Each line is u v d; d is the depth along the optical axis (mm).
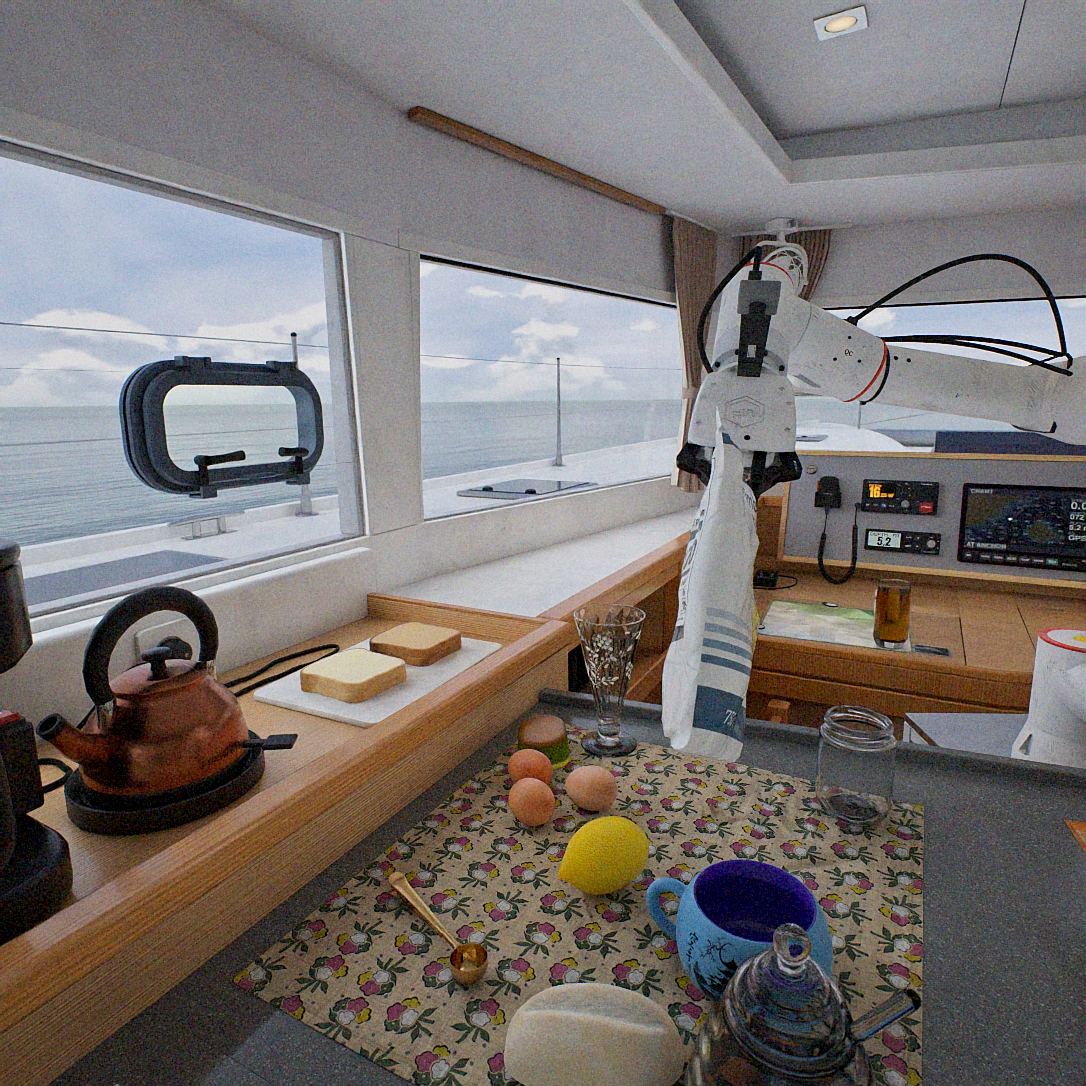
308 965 536
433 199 1360
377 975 526
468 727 847
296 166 1087
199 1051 467
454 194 1401
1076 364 896
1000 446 2574
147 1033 481
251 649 1033
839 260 2215
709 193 1822
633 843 598
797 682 1590
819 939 480
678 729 456
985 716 1275
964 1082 440
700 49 1138
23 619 499
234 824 562
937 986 512
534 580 1421
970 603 1933
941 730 1224
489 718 889
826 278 2236
